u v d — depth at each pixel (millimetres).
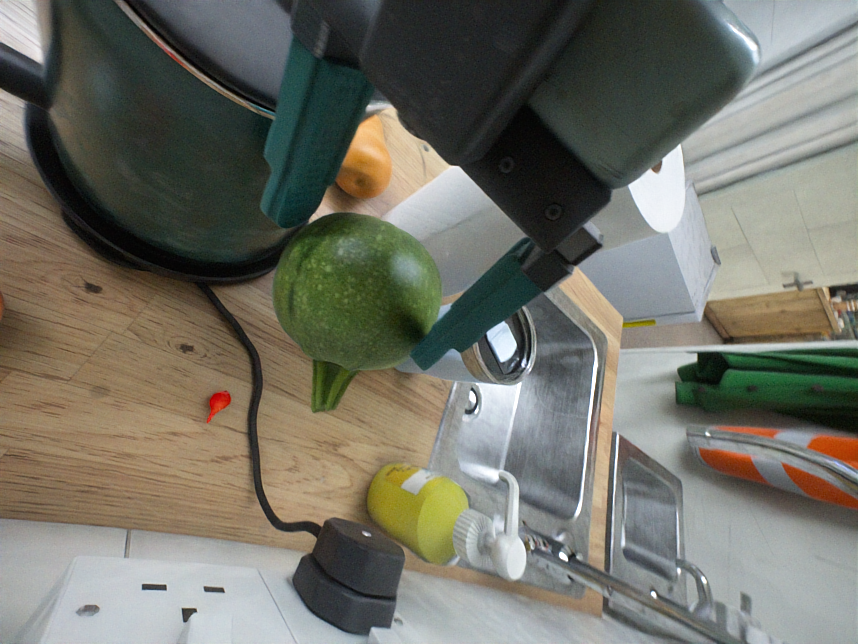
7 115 259
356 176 370
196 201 206
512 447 787
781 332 4517
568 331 759
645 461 927
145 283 286
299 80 117
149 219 232
